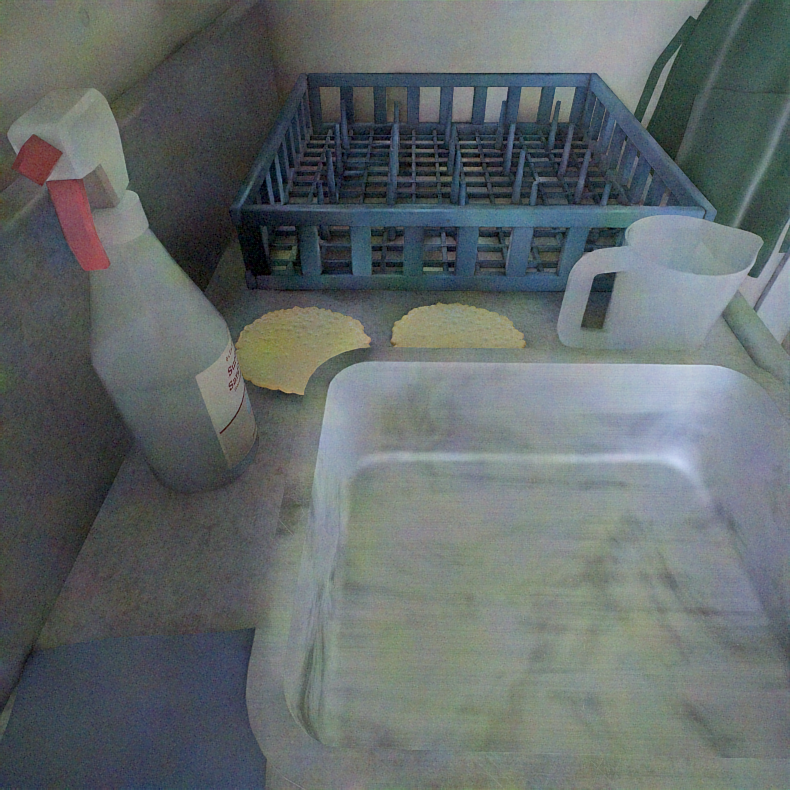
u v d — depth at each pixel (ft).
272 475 1.413
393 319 1.891
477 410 1.336
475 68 3.063
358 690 1.041
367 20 2.912
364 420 1.356
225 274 2.105
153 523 1.312
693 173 3.385
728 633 1.113
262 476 1.411
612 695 1.032
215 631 1.127
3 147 1.229
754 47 2.884
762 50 2.871
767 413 1.156
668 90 3.036
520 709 1.016
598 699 1.027
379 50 3.011
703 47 2.860
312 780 0.675
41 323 1.120
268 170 2.168
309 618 0.934
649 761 0.687
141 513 1.333
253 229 1.845
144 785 0.889
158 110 1.632
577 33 2.932
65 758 0.917
